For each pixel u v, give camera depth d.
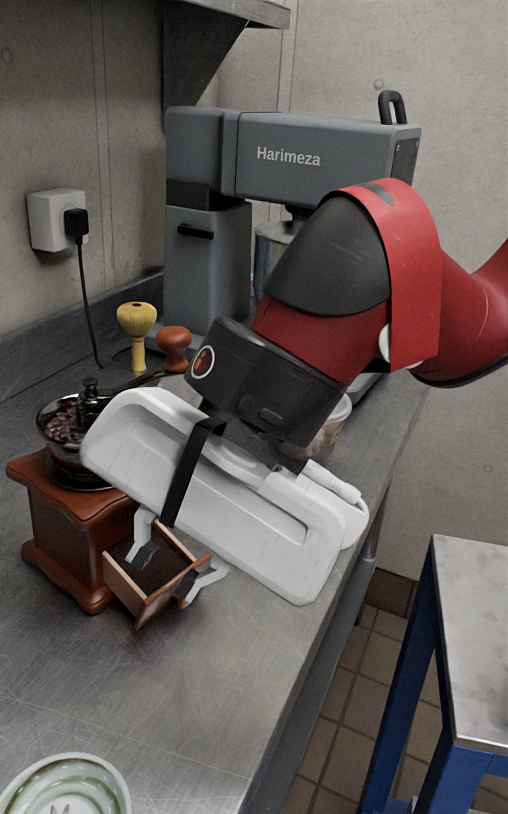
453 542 0.848
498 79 1.119
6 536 0.668
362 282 0.363
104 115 1.024
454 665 0.664
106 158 1.056
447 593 0.760
